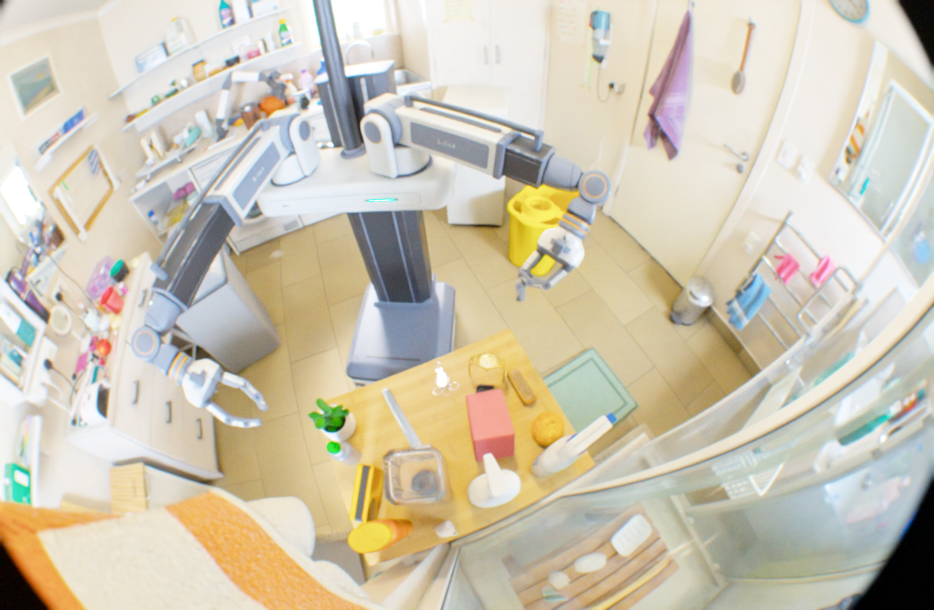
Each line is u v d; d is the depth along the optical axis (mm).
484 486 422
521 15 1805
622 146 1885
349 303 1903
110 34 935
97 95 1015
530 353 1624
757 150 1002
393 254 1285
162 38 1261
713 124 1192
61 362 640
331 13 567
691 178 1476
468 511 537
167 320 433
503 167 610
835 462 326
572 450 388
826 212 722
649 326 1656
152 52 1216
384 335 1446
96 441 594
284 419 1424
